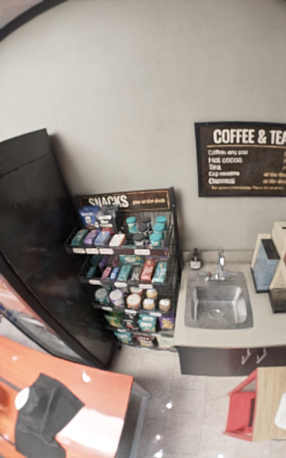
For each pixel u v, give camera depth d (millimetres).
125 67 677
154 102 770
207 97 712
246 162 851
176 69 655
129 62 659
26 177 773
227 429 898
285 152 768
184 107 762
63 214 1062
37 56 633
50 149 912
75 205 1229
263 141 767
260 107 681
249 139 779
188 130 826
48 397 763
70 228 1131
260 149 794
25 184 771
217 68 617
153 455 864
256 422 496
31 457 376
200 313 1139
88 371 911
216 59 590
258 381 651
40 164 853
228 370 1144
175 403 1240
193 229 1175
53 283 967
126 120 844
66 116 863
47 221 932
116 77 713
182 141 866
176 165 949
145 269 1087
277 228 889
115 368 1562
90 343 1283
